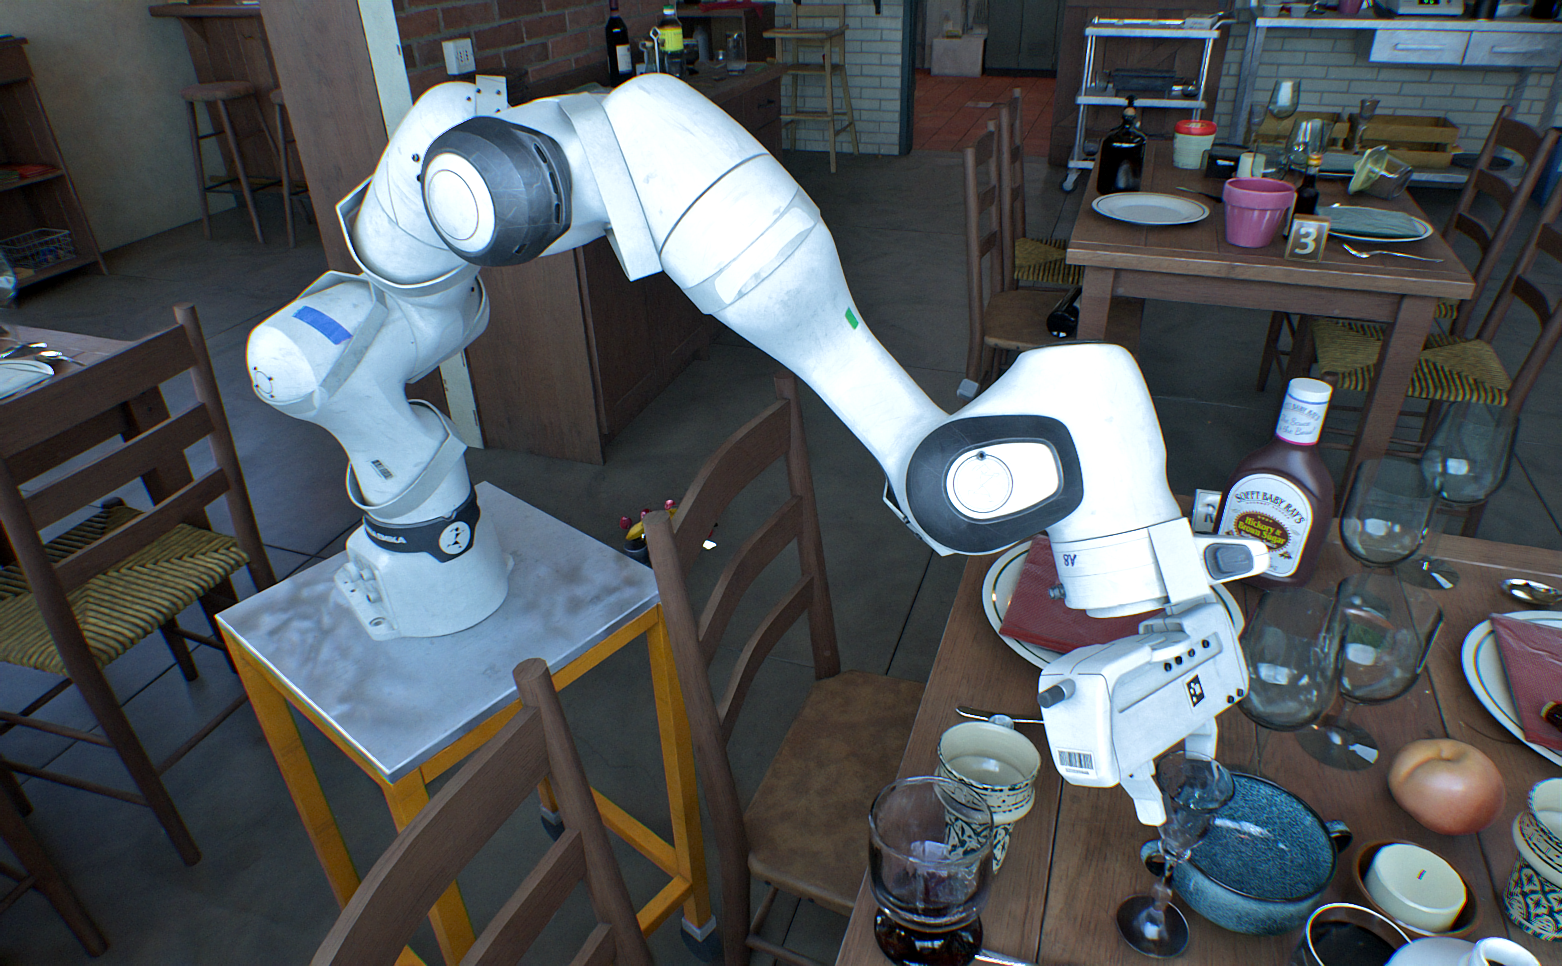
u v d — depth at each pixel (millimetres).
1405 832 800
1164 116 5433
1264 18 4656
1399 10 4607
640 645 2162
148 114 4958
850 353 734
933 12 9060
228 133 4663
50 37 4445
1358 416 3011
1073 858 787
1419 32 4498
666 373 3117
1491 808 753
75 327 3948
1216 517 1093
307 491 2769
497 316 2703
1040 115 7206
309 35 2438
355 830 1739
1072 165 5186
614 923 874
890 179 5654
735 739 1914
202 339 1507
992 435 614
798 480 1254
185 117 5157
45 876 1430
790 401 1201
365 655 1038
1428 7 4565
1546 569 1101
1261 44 4735
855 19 5846
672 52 2957
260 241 4872
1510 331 3559
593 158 634
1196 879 711
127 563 1680
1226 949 715
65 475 1352
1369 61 4621
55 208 4395
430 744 925
